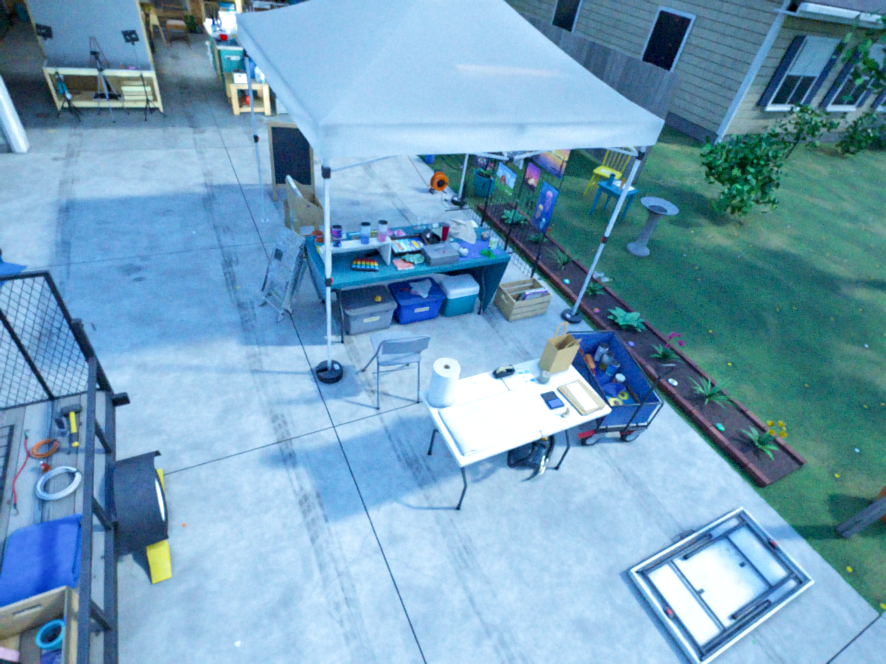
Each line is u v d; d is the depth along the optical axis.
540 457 3.606
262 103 8.602
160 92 8.530
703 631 2.966
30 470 2.689
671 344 5.086
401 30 3.234
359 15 3.699
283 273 4.438
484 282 5.004
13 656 2.039
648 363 4.834
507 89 3.468
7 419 2.900
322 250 4.078
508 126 3.232
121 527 2.539
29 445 2.797
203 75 9.583
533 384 3.362
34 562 2.272
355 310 4.364
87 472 2.388
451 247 4.414
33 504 2.555
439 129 3.018
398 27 3.229
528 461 3.632
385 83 3.024
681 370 4.829
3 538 2.411
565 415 3.165
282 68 3.335
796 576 3.309
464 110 3.175
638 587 3.124
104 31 7.252
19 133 6.083
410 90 3.091
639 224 7.380
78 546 2.404
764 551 3.445
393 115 2.905
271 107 8.801
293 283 4.286
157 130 7.318
